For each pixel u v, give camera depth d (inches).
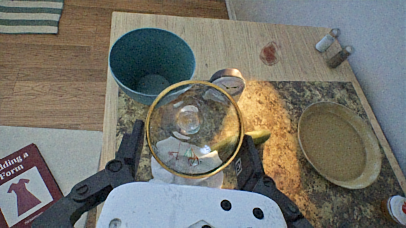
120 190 4.29
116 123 19.69
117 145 18.75
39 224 4.27
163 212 4.11
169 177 17.44
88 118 48.94
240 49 26.65
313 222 19.12
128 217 3.94
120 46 18.48
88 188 4.92
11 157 26.41
